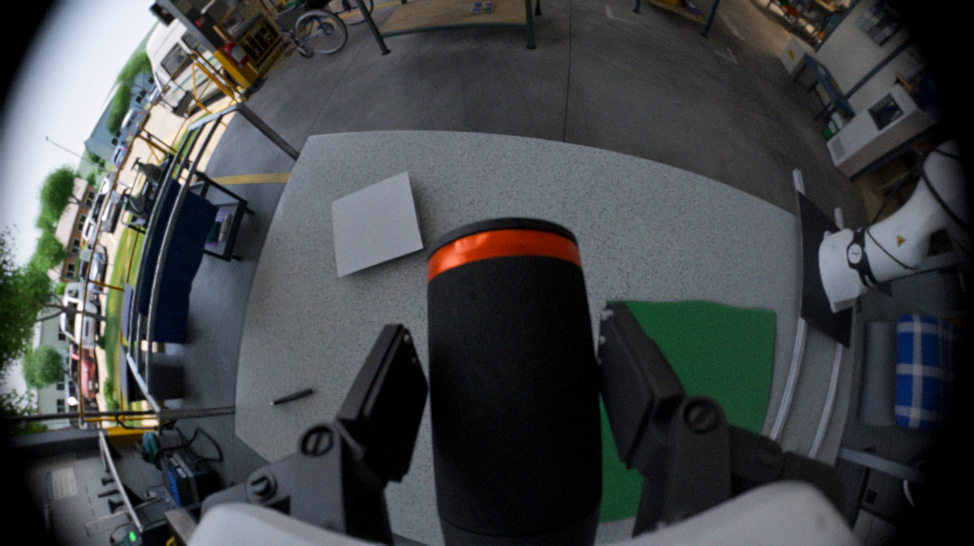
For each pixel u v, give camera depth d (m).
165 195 0.377
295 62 2.240
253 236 1.682
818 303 0.281
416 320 0.439
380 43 1.785
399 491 0.378
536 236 0.092
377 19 2.149
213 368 1.520
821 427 0.219
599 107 1.464
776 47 1.391
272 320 0.486
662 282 0.390
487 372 0.078
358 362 0.439
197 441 1.419
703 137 1.317
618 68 1.522
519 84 1.588
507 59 1.664
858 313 0.257
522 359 0.078
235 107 0.391
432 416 0.090
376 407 0.062
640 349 0.061
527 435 0.070
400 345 0.082
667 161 1.324
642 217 0.417
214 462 1.349
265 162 1.849
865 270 0.160
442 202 0.478
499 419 0.073
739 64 1.402
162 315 0.399
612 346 0.073
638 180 0.432
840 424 0.198
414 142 0.519
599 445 0.079
